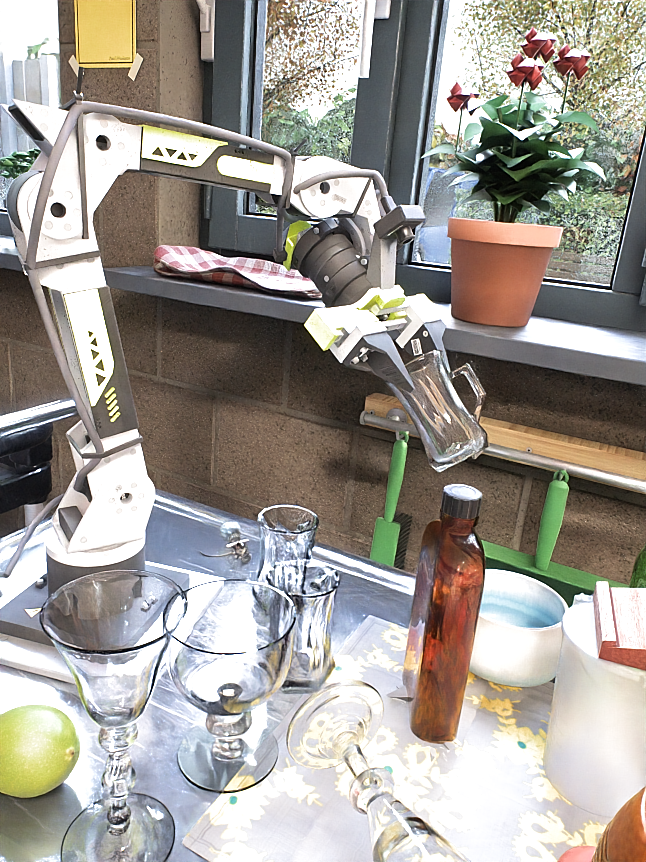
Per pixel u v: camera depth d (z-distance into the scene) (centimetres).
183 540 85.9
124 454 62.7
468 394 105.1
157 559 81.0
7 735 46.7
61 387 151.1
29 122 51.4
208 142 57.2
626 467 92.5
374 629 71.1
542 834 49.3
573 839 49.2
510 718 60.3
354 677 63.7
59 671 60.0
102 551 64.5
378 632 70.7
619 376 81.6
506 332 91.1
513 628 60.4
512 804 51.6
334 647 67.9
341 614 73.4
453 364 105.4
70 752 47.6
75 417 151.3
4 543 80.1
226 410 129.6
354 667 65.0
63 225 53.3
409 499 114.7
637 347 88.3
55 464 158.8
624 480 89.0
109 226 132.7
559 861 42.6
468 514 53.0
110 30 121.0
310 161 63.3
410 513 115.3
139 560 66.5
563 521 102.6
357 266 66.4
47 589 69.1
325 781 52.0
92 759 52.4
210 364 128.8
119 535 64.5
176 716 57.3
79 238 54.7
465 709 60.9
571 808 51.7
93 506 62.1
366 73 105.5
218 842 46.5
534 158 89.8
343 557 83.6
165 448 140.0
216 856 45.5
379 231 63.6
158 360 135.4
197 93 128.0
